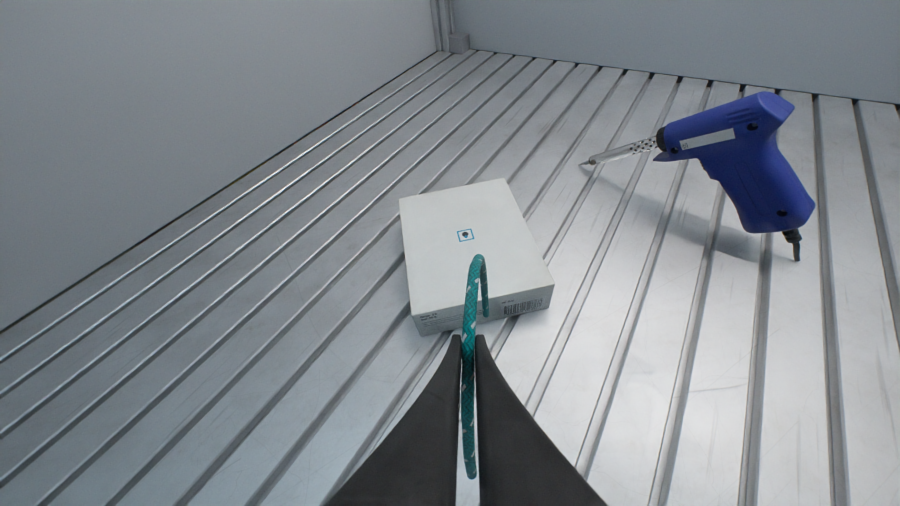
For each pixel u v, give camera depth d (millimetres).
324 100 610
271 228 454
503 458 62
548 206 424
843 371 267
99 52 359
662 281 337
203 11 420
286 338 334
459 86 678
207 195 502
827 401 265
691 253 356
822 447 236
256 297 371
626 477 235
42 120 343
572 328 313
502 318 326
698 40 571
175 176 459
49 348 352
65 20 333
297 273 396
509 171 478
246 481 255
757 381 275
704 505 222
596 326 312
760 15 511
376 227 427
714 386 269
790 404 256
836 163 427
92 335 358
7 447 289
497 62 741
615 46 643
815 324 294
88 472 270
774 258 342
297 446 273
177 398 303
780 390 262
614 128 526
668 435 260
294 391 298
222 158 501
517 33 725
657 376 278
